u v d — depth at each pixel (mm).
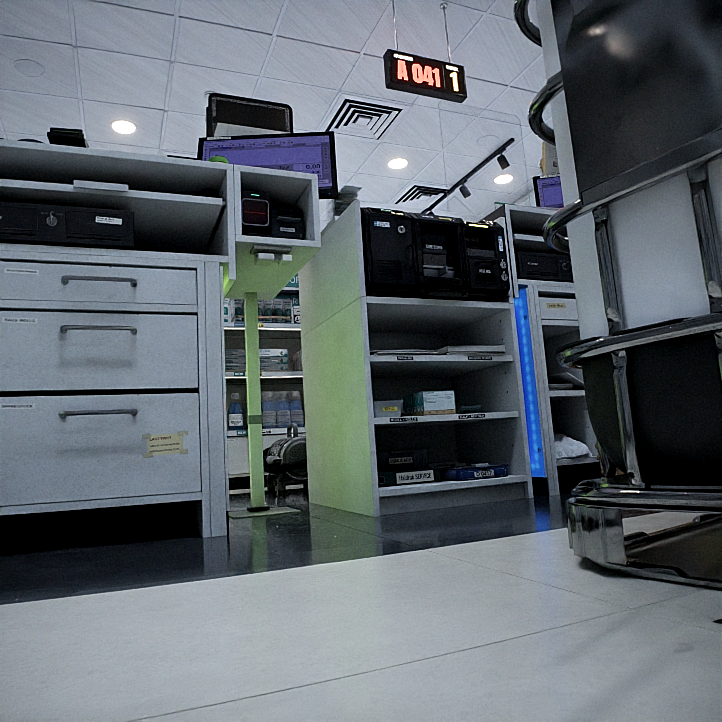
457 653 543
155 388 1435
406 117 4834
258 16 3568
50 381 1346
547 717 403
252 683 500
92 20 3481
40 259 1378
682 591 685
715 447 708
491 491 1819
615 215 824
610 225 823
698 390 715
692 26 695
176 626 684
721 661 471
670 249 753
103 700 476
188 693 485
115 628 685
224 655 575
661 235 764
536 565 891
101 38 3644
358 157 5471
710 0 676
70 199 1474
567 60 856
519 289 2024
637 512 1363
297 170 2022
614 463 870
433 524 1414
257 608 747
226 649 593
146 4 3392
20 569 1101
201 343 1493
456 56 4078
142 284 1462
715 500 665
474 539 1163
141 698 478
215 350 1504
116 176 1587
